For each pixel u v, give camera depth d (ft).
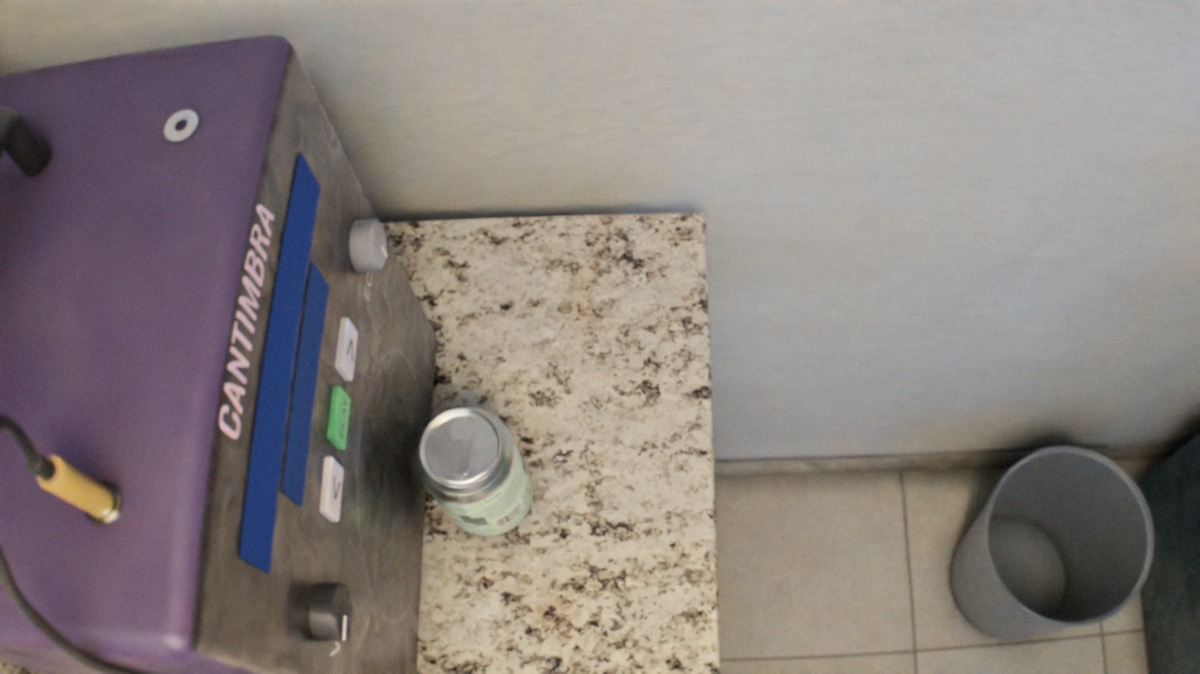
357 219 1.871
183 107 1.438
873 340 3.923
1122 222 3.083
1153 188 2.890
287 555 1.468
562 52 2.372
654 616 2.298
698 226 2.714
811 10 2.238
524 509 2.330
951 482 5.430
